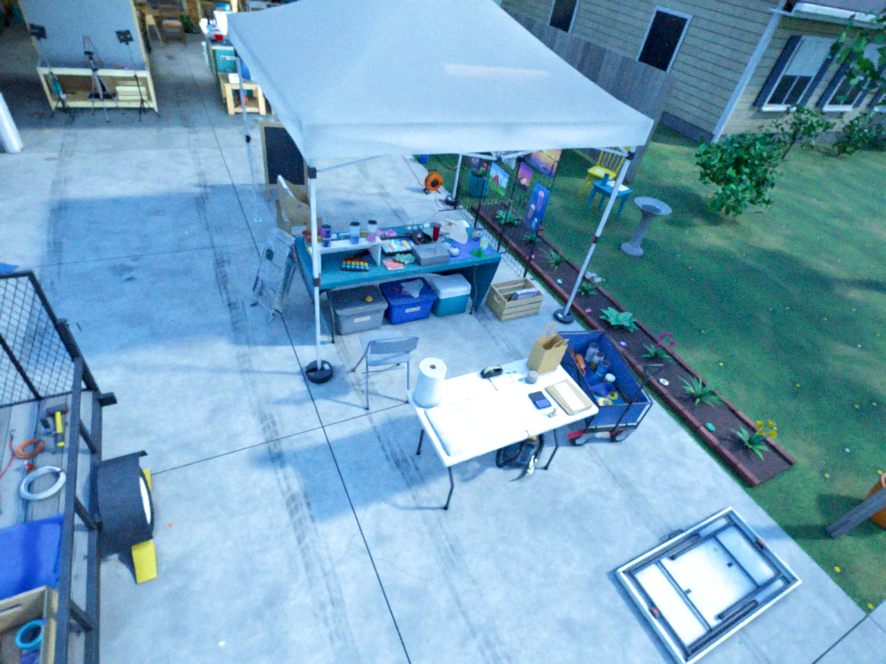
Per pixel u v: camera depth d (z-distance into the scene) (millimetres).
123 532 2577
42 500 2589
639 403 3714
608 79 8519
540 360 3349
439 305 4852
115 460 2759
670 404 4469
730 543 3467
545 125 3410
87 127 7062
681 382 4711
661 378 4711
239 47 4108
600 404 3945
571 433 3869
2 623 2091
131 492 2614
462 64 3444
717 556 3375
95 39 7295
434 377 2881
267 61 3449
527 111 3435
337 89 2890
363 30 3395
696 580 3220
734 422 4402
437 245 4428
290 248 4212
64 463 2761
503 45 3653
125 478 2646
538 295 5177
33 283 2586
